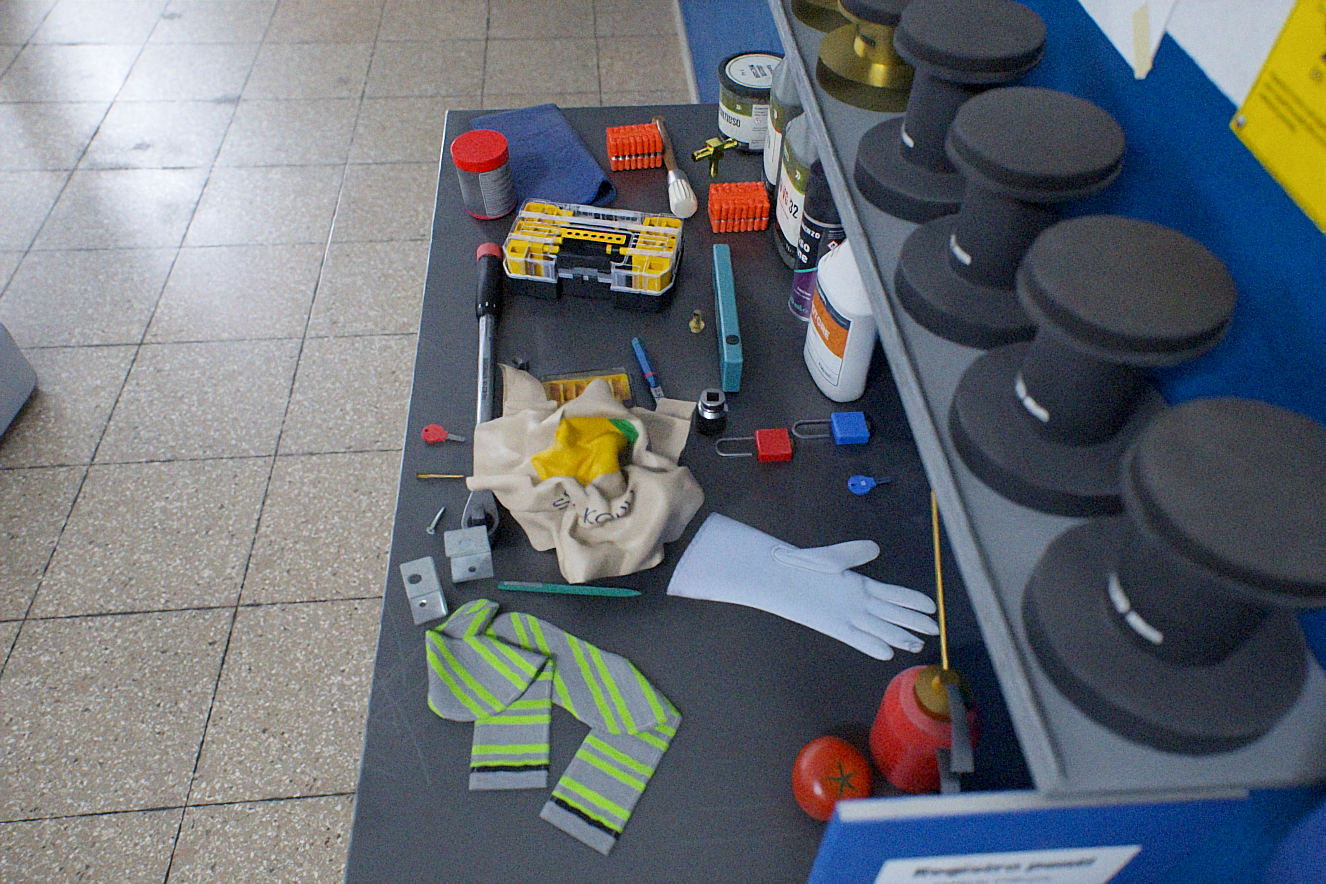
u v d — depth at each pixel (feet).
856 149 2.872
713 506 3.354
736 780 2.709
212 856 5.371
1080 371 1.834
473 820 2.631
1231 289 1.736
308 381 7.834
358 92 10.888
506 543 3.242
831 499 3.380
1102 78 2.376
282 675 6.094
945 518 1.989
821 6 3.318
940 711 2.463
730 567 3.150
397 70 11.230
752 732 2.804
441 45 11.644
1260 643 1.677
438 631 2.924
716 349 3.889
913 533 3.285
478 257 4.148
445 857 2.567
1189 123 2.049
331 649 6.217
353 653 6.198
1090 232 1.847
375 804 2.659
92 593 6.489
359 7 12.271
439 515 3.300
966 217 2.243
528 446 3.120
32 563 6.645
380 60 11.380
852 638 2.990
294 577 6.579
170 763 5.718
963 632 3.031
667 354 3.867
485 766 2.718
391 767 2.727
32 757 5.744
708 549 3.197
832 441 3.562
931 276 2.341
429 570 2.985
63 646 6.226
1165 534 1.423
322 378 7.859
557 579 3.148
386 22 12.015
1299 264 1.756
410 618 3.047
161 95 10.773
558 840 2.597
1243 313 1.906
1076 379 1.850
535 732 2.788
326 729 5.858
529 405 3.269
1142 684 1.624
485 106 10.725
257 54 11.426
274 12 12.140
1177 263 1.785
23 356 7.551
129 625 6.328
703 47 9.928
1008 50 2.326
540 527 3.144
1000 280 2.271
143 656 6.180
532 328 3.964
